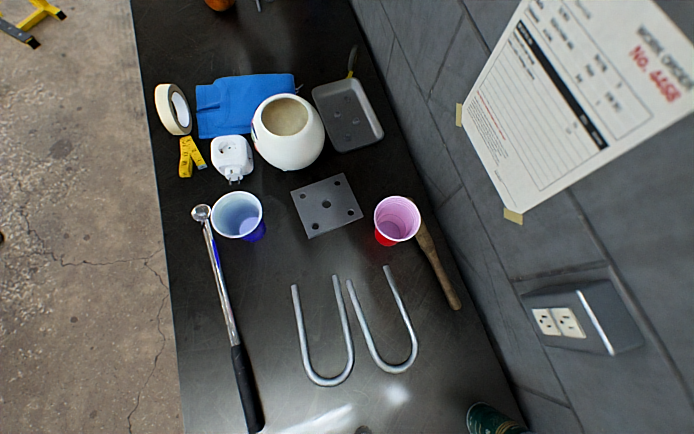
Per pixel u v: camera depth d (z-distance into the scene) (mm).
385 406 580
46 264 1460
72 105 1746
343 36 880
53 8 1906
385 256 675
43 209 1544
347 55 859
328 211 690
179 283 631
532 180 418
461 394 595
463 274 706
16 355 1333
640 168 289
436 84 593
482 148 504
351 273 658
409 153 822
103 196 1584
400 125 830
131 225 1544
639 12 257
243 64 825
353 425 567
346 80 794
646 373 341
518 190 449
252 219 681
